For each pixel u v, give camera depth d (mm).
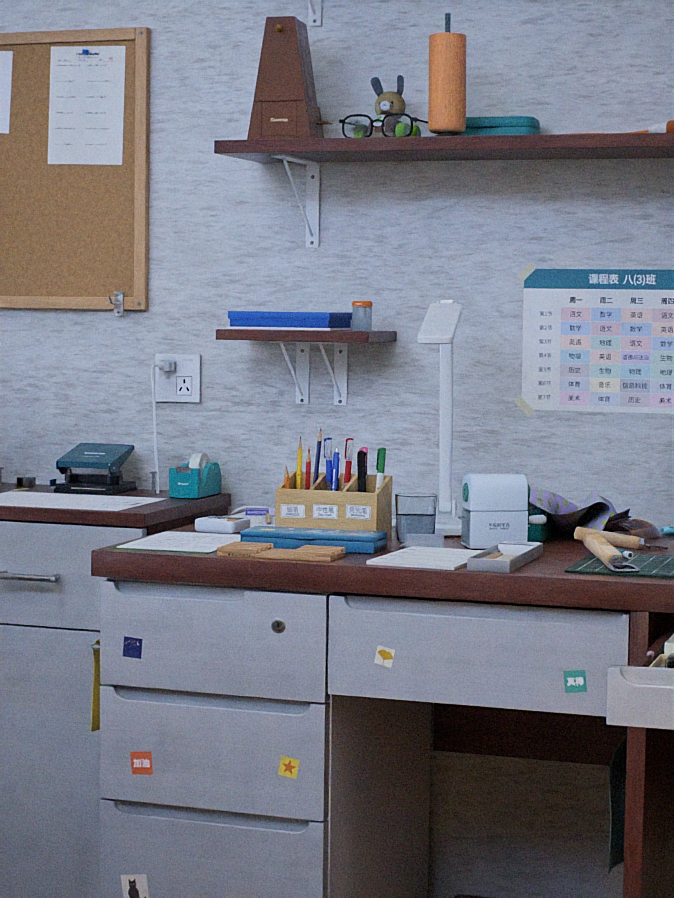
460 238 3179
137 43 3327
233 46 3288
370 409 3251
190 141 3326
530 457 3165
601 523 2872
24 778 3085
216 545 2819
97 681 2846
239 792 2711
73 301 3400
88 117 3372
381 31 3200
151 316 3372
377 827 2914
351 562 2663
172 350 3363
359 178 3230
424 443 3223
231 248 3314
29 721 3075
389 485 2937
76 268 3400
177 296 3353
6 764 3094
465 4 3150
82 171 3384
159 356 3362
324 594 2662
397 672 2622
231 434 3337
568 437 3142
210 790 2726
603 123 3089
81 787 3052
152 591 2753
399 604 2632
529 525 2914
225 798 2719
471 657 2586
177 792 2743
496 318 3168
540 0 3109
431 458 3221
